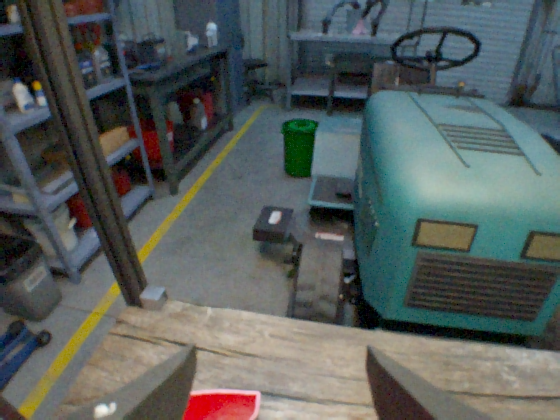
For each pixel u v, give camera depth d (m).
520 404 0.478
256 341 0.589
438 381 0.519
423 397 0.079
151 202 2.302
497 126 0.825
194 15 2.986
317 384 0.521
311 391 0.511
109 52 1.991
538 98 4.419
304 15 4.368
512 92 4.381
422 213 0.623
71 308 1.507
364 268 0.855
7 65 1.489
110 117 2.349
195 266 1.764
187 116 3.104
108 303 1.540
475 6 3.918
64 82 0.390
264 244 1.921
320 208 1.763
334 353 0.568
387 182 0.695
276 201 2.313
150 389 0.082
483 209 0.599
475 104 1.022
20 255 1.453
